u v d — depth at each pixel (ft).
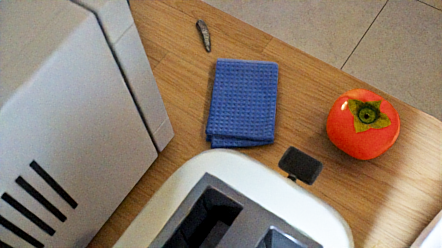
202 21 2.302
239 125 2.036
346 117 1.858
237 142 2.012
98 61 1.366
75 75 1.313
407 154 1.955
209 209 1.418
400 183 1.905
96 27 1.289
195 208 1.307
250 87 2.113
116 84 1.494
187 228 1.333
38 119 1.274
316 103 2.092
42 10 1.277
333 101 2.089
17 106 1.186
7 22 1.269
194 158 1.344
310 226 1.231
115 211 1.953
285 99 2.113
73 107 1.373
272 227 1.249
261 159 1.999
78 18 1.254
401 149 1.967
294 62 2.193
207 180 1.305
